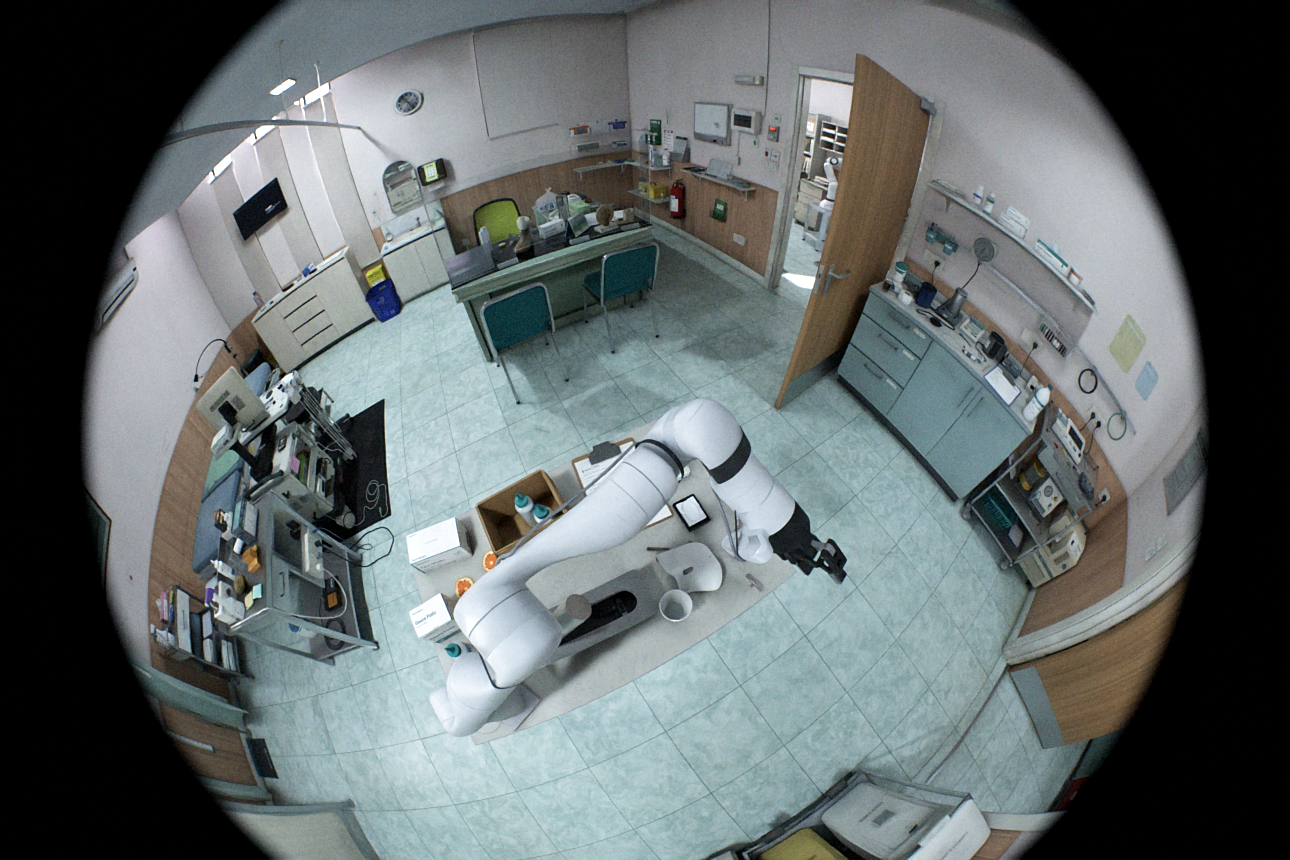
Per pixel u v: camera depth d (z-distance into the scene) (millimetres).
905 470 1935
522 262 2163
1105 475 735
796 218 4422
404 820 699
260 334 2283
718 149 2702
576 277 2623
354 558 1611
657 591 912
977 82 516
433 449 2156
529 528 1027
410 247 3010
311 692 1054
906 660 1244
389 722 1089
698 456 392
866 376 2086
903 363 1766
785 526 428
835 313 1830
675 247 3798
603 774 1065
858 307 2016
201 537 878
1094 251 464
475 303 2282
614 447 1183
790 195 2410
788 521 428
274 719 796
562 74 2615
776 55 1505
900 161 1152
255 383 1697
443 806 837
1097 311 561
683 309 2978
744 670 1354
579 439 2172
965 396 1427
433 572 933
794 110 1779
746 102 2076
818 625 1446
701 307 2997
